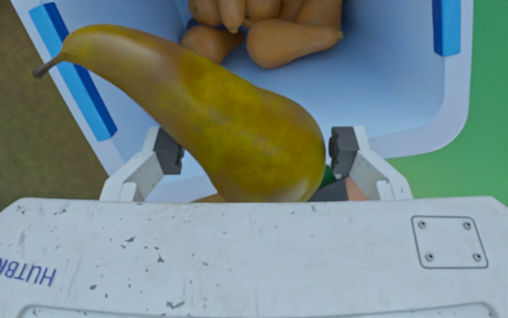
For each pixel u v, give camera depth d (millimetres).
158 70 104
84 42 98
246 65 456
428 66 247
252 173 129
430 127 249
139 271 89
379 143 258
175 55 107
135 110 307
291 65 413
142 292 85
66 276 87
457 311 82
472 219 99
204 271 90
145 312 81
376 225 99
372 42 369
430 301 82
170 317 82
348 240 96
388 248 94
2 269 86
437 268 88
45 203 104
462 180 703
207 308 82
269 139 125
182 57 109
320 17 389
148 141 136
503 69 556
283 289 86
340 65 375
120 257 92
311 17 391
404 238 96
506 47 532
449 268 88
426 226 98
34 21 204
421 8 230
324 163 148
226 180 132
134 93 107
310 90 345
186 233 98
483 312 81
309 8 392
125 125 285
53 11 209
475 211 101
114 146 263
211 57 434
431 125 248
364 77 337
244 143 122
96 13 265
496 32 519
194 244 95
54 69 226
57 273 87
